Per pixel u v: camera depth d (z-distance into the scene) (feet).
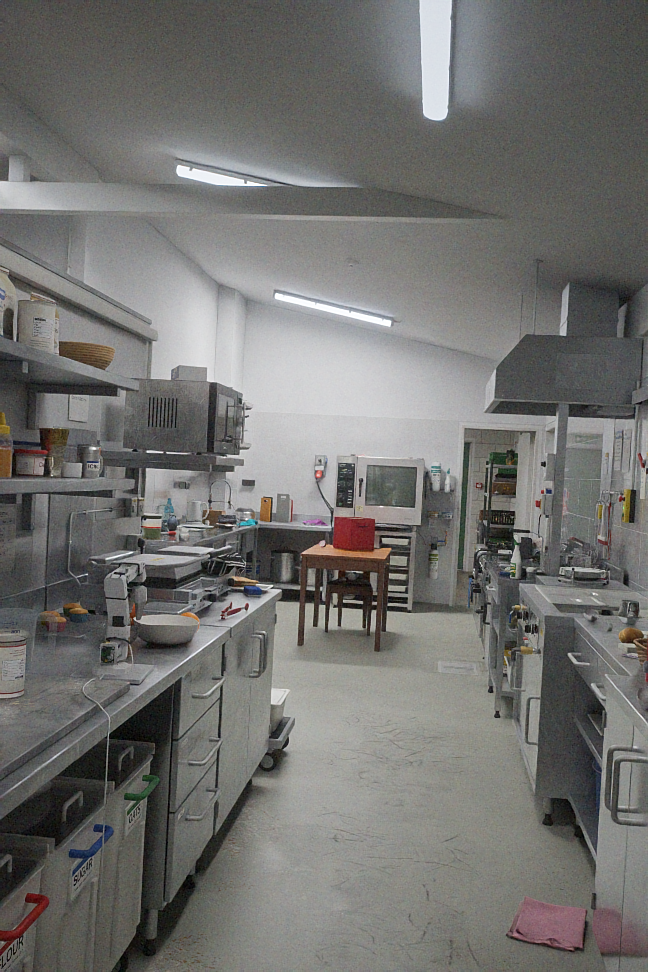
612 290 19.620
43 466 8.838
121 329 13.238
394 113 12.936
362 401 35.185
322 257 24.021
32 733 5.974
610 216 14.909
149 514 23.365
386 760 15.689
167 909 10.050
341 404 35.280
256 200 16.952
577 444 26.205
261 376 35.624
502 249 18.633
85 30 12.847
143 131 16.944
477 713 19.157
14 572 10.259
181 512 30.325
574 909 10.303
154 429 12.469
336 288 28.061
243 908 10.165
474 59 10.671
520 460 37.129
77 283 11.510
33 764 5.594
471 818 13.219
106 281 22.516
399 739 16.975
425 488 32.768
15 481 7.627
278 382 35.551
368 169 15.737
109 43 13.095
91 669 8.004
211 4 11.021
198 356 31.419
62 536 11.490
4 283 8.515
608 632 11.717
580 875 11.488
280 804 13.371
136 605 8.492
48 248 21.195
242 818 12.762
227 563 12.804
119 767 8.049
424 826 12.823
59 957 6.701
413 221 16.872
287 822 12.704
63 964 6.723
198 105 14.736
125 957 8.626
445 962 9.258
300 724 17.624
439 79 10.802
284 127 14.716
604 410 18.697
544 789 13.011
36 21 12.985
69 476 9.346
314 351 35.370
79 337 11.725
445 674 22.813
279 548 35.630
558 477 18.659
